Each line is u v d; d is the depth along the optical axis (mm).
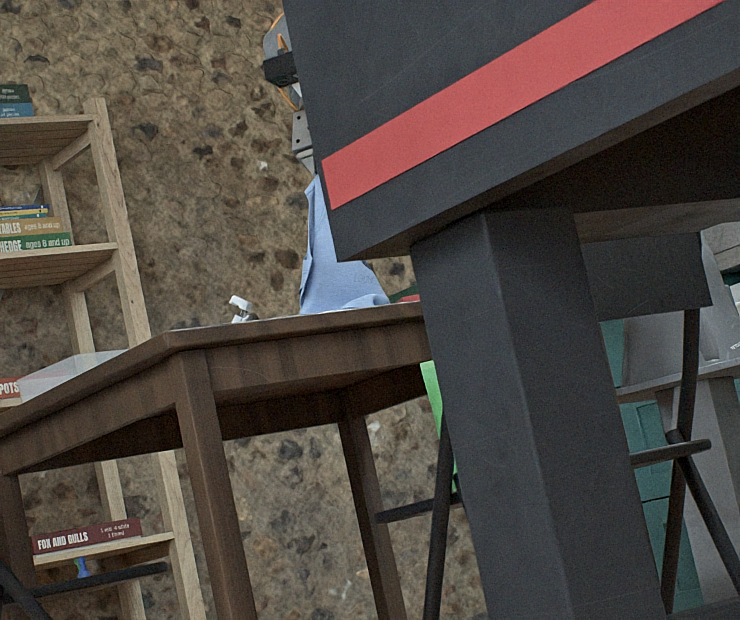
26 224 4344
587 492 1329
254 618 2386
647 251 2353
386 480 5108
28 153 4590
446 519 2337
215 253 4981
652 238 2363
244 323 2449
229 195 5046
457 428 1386
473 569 5192
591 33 1159
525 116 1223
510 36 1228
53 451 2807
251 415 3280
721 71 1071
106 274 4482
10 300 4621
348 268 2695
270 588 4829
